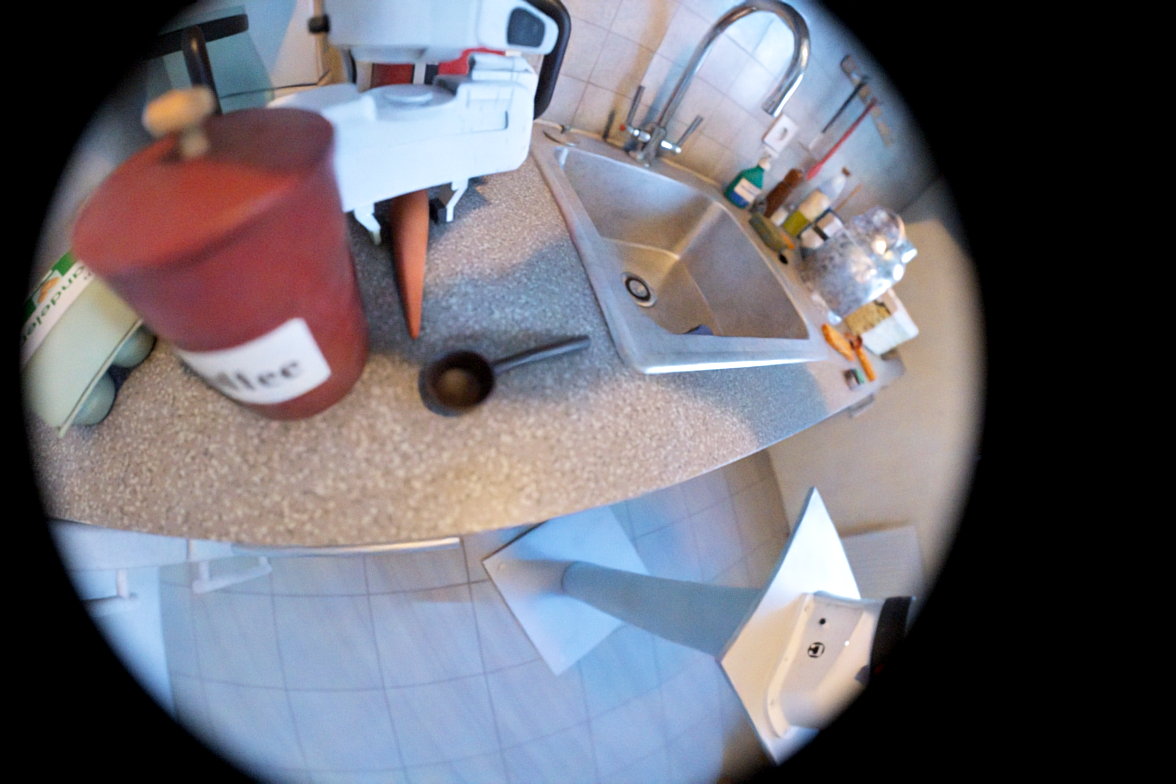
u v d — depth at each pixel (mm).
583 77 387
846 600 188
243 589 640
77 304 75
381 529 140
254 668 523
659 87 398
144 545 190
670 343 254
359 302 146
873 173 490
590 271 270
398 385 180
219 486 123
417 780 457
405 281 195
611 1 266
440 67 197
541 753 576
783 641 208
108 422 108
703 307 596
